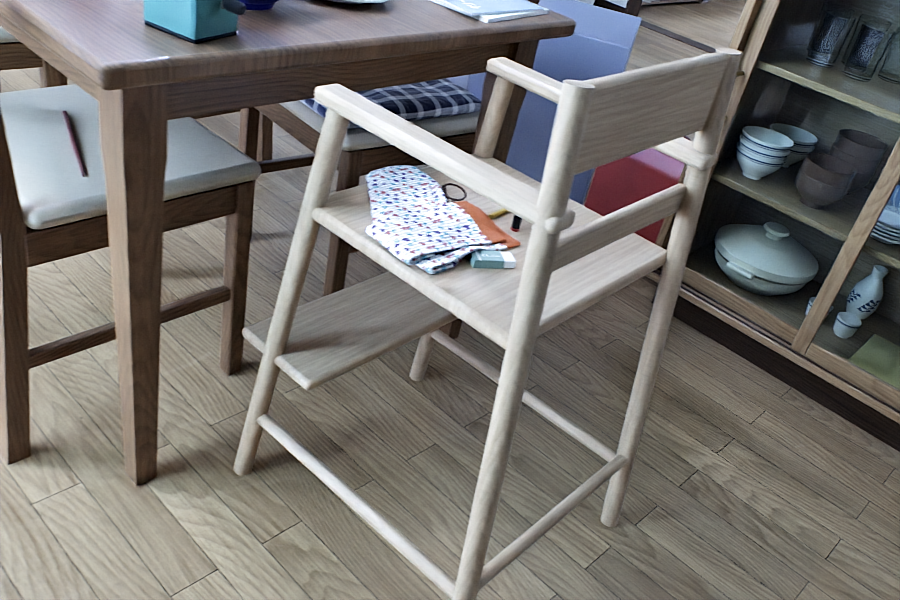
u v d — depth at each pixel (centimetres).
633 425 128.5
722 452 162.8
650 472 153.9
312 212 106.1
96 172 120.4
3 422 124.0
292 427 145.9
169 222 126.4
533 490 144.2
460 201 109.8
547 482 146.6
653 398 173.4
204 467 134.4
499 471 95.5
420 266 97.4
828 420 178.8
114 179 100.1
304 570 121.6
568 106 76.2
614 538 138.5
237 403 148.3
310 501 132.7
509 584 126.5
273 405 149.7
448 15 127.3
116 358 152.2
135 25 96.5
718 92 100.4
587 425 161.9
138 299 109.2
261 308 173.6
